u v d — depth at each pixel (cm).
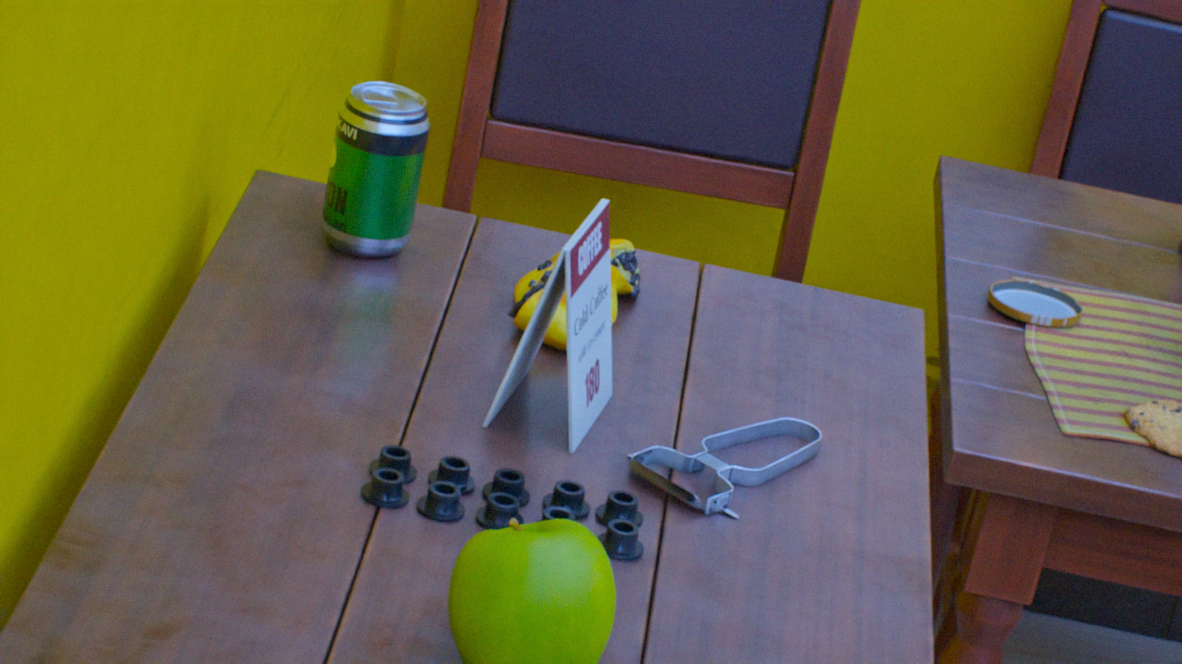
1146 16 337.4
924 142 355.5
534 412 198.0
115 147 182.9
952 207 287.2
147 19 184.7
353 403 194.1
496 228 224.9
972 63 351.0
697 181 338.5
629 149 337.0
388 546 178.0
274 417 190.2
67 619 163.9
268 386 194.0
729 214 361.3
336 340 202.1
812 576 184.7
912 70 352.0
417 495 184.4
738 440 199.2
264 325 202.1
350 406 193.6
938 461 303.7
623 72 333.7
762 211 360.8
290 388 194.3
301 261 212.7
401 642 168.4
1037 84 351.4
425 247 219.1
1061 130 341.1
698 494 191.8
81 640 162.2
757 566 184.5
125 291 197.8
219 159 228.1
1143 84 338.6
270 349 199.0
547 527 165.4
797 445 201.0
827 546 188.7
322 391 194.8
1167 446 245.0
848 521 192.4
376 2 320.1
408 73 357.5
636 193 361.2
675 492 189.5
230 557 173.3
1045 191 296.2
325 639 167.1
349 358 200.0
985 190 293.2
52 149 163.9
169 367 193.7
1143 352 263.5
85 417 192.6
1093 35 338.1
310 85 276.5
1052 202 293.7
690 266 225.4
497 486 185.4
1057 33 348.7
